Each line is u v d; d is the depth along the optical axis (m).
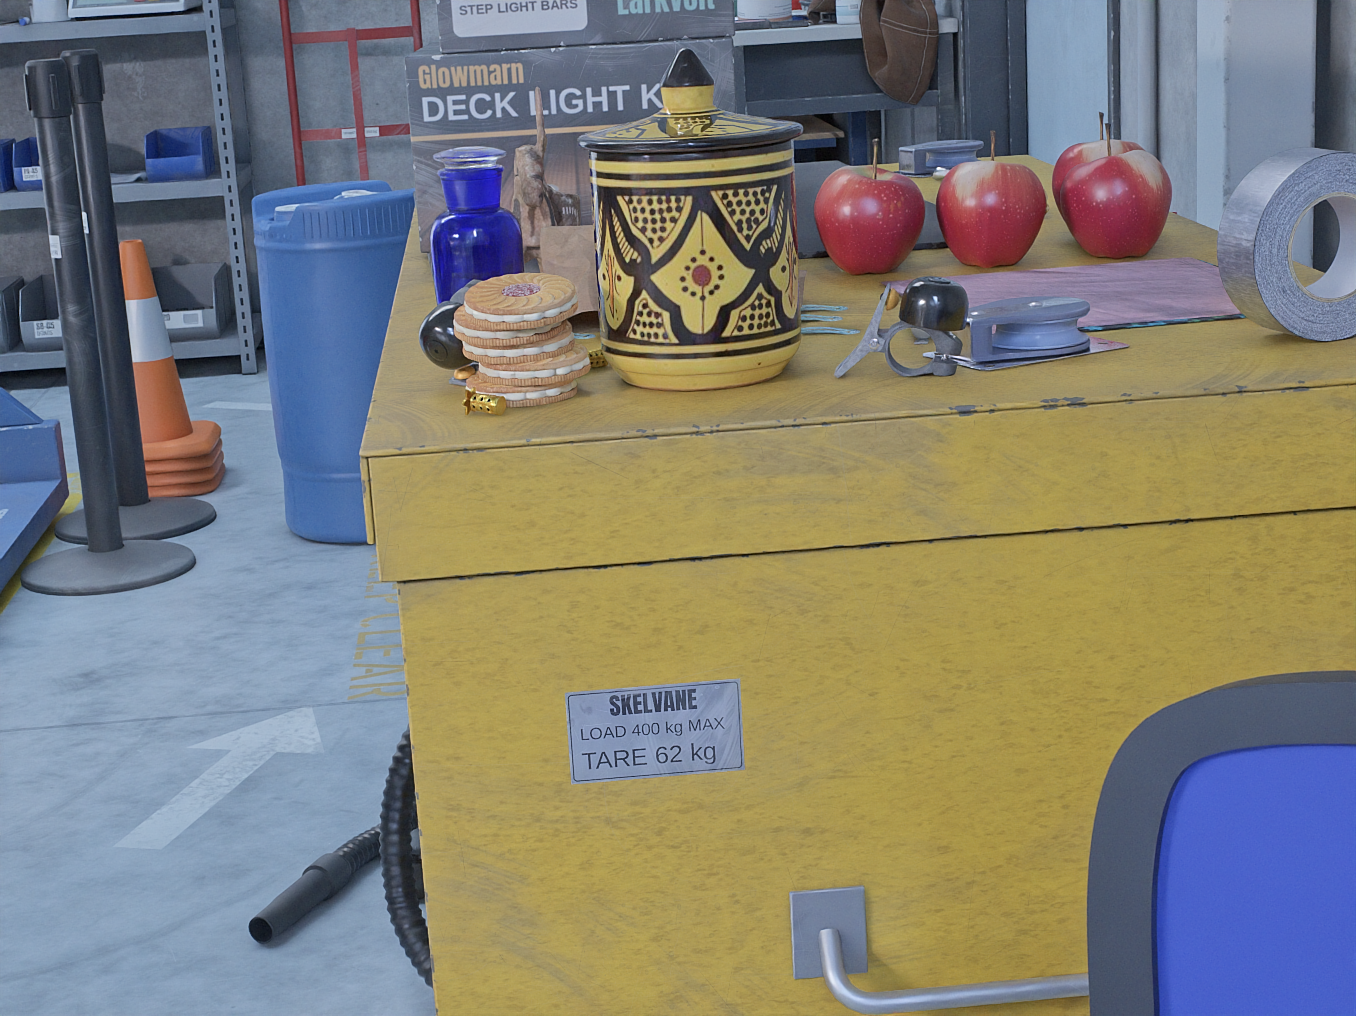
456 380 1.243
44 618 3.954
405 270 1.687
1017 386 1.155
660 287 1.167
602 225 1.185
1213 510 1.142
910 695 1.159
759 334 1.179
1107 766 1.178
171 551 4.248
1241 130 2.354
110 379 4.467
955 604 1.149
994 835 1.182
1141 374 1.167
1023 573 1.148
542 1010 1.185
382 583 4.047
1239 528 1.152
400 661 3.603
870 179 1.512
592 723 1.148
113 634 3.837
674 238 1.158
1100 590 1.154
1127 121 3.132
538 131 1.447
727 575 1.135
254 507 4.652
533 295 1.159
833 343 1.300
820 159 6.099
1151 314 1.319
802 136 5.164
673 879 1.173
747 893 1.179
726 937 1.184
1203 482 1.138
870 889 1.184
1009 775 1.175
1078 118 3.771
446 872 1.162
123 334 4.456
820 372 1.220
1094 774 1.179
